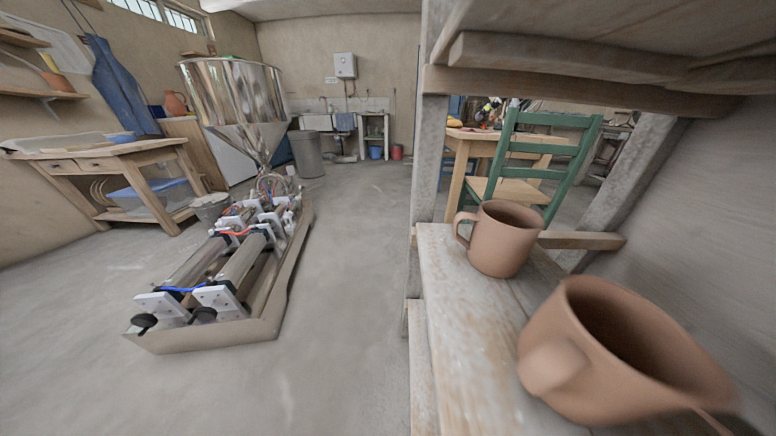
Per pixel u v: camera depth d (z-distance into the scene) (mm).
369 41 2891
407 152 3874
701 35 92
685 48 107
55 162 961
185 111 1773
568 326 108
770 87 133
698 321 235
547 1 83
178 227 1370
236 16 2453
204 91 740
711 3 70
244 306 618
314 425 471
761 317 191
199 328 556
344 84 3233
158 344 559
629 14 82
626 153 322
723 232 217
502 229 208
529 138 935
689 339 88
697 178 243
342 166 3028
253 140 957
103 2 1221
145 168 1624
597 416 98
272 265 800
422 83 240
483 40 128
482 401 133
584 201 1856
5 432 424
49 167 984
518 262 223
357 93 3328
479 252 245
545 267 262
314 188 2128
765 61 115
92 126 1242
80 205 1153
